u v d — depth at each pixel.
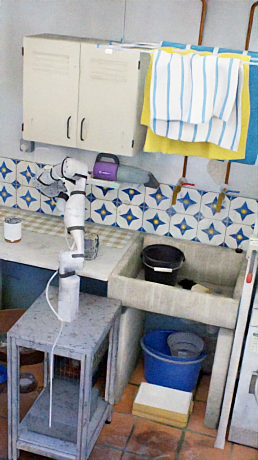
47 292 2.832
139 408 3.143
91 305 2.752
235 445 3.016
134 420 3.128
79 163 2.600
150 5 2.868
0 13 3.098
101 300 2.802
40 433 2.781
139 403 3.137
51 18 3.031
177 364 3.258
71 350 2.434
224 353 2.909
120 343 3.066
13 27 3.107
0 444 2.898
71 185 3.349
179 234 3.273
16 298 3.780
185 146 2.016
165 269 3.023
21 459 2.820
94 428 2.840
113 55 2.743
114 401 3.225
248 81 1.979
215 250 3.188
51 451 2.697
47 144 3.308
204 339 3.495
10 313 3.724
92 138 2.929
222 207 3.142
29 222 3.334
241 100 1.871
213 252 3.191
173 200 2.961
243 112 1.933
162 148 2.052
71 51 2.793
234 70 1.719
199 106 1.778
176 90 1.779
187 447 2.977
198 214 3.196
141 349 3.628
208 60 1.737
